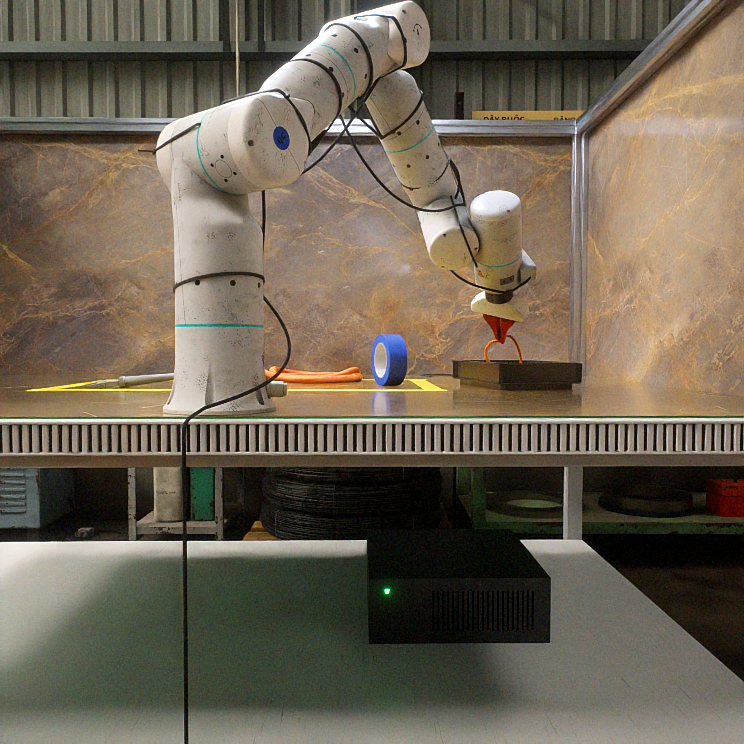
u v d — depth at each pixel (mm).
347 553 2046
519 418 939
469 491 3352
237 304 970
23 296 2195
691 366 1493
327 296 2210
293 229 2200
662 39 1557
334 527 2433
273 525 2561
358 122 2151
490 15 3375
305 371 1999
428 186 1397
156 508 2934
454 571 1464
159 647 1413
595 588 1755
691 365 1493
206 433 907
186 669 880
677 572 2611
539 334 2225
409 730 1110
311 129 1000
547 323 2224
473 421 909
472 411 1005
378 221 2203
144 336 2206
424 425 913
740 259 1302
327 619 1556
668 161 1605
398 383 1619
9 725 1127
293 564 1944
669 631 1494
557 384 1493
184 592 876
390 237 2205
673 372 1578
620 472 3342
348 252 2205
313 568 1909
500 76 3379
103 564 1945
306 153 971
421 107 1312
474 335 2222
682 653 1388
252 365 989
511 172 2203
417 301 2215
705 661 1353
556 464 955
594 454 914
